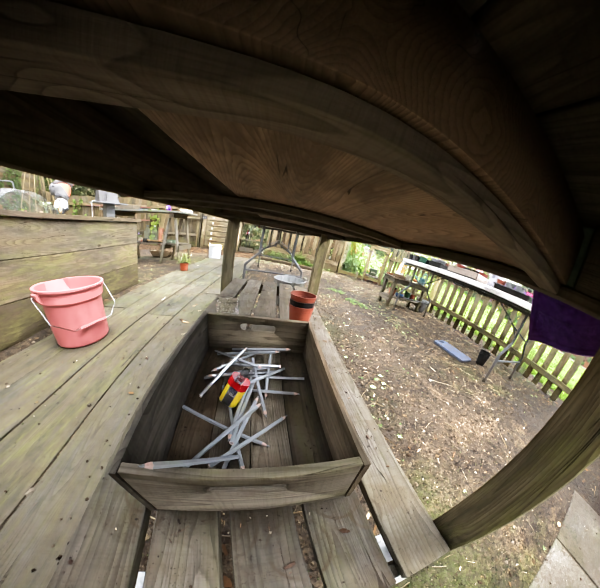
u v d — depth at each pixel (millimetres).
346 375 598
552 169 83
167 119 50
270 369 479
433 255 401
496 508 193
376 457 369
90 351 474
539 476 158
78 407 299
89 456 237
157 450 177
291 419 367
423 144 63
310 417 388
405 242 495
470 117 55
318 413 407
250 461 278
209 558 131
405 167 78
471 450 791
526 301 1152
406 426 843
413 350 1663
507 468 196
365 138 60
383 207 225
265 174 167
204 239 3970
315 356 451
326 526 226
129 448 121
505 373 1927
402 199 173
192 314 1092
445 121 54
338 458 297
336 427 310
